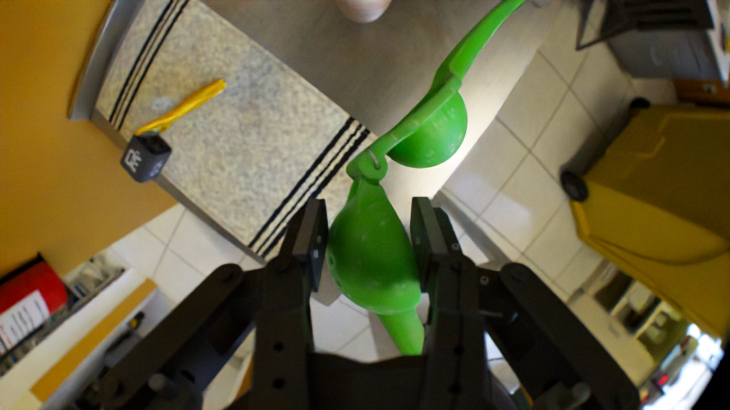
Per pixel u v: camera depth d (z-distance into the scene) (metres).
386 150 0.116
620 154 0.863
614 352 0.733
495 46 0.338
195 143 0.410
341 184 0.398
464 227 0.830
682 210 0.411
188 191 0.428
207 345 0.063
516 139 1.179
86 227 0.645
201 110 0.398
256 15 0.366
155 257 1.546
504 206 1.250
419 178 0.388
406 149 0.121
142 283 1.517
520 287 0.059
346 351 1.538
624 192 0.722
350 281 0.102
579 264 1.263
